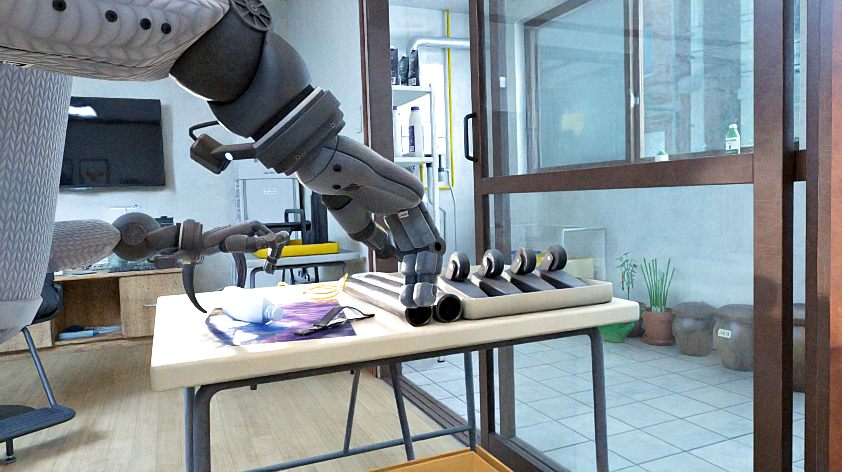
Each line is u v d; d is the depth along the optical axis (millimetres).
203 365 748
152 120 3726
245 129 365
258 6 353
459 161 4711
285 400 2417
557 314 971
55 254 772
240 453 1916
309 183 394
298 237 3860
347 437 1391
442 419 2131
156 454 1930
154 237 812
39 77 511
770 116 915
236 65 343
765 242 934
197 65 338
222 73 343
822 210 832
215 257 3988
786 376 926
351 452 1426
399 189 400
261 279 3774
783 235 909
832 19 806
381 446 1457
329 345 815
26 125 504
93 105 3590
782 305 915
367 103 2611
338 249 2672
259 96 352
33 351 2154
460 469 854
